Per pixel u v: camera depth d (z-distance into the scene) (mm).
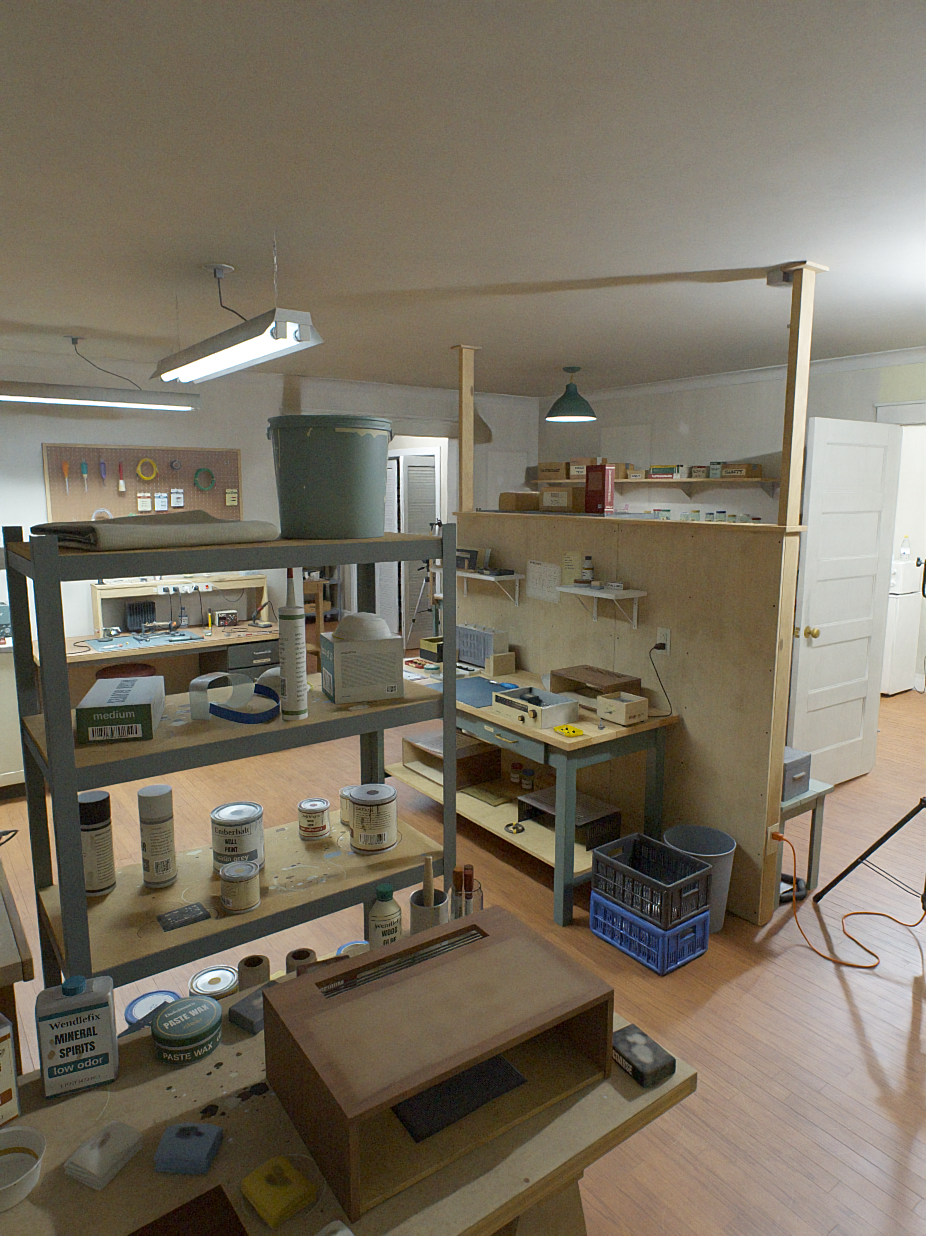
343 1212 991
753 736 2997
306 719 1522
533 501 4337
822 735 4380
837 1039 2434
